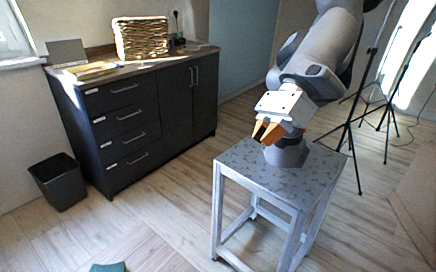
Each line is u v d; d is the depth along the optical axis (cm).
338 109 317.0
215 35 251.5
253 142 117.0
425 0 265.2
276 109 45.6
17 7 137.0
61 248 149.0
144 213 172.2
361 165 222.6
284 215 173.6
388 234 162.6
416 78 290.9
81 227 161.7
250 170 99.8
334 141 254.4
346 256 149.0
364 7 73.9
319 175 98.5
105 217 168.8
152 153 191.9
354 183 202.7
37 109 161.2
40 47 150.1
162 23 165.0
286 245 95.7
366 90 329.1
